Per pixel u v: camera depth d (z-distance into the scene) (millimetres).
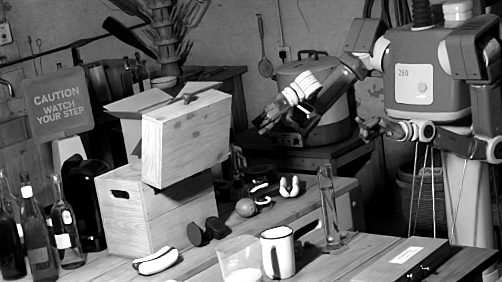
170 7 6256
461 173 3551
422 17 3305
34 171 4969
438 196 4684
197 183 3007
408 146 5380
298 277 2790
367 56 3469
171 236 2952
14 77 5536
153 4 5733
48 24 5676
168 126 2722
